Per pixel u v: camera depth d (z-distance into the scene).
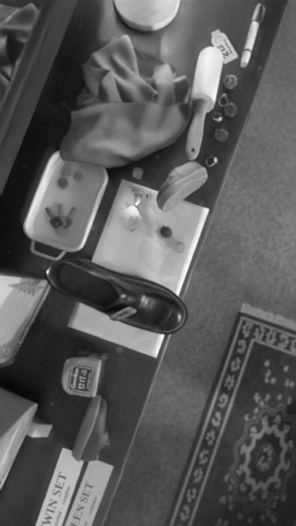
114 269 0.475
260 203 1.292
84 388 0.424
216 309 1.267
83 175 0.476
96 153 0.453
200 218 0.480
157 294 0.421
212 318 1.265
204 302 1.269
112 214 0.480
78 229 0.473
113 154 0.456
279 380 1.245
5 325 0.409
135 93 0.463
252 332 1.256
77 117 0.480
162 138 0.469
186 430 1.240
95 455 0.430
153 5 0.481
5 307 0.391
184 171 0.440
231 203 1.292
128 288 0.375
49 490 0.456
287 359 1.250
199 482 1.223
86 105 0.468
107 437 0.438
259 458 1.228
